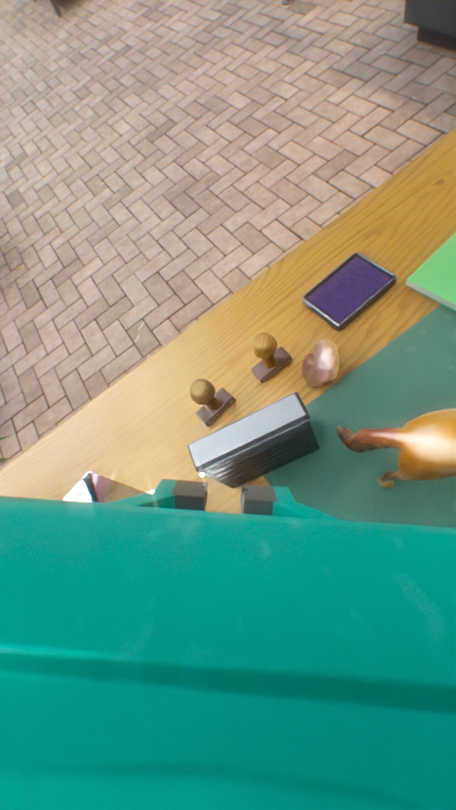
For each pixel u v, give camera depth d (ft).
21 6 14.791
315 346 1.417
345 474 1.298
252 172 6.673
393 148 5.863
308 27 7.931
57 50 11.793
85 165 8.545
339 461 1.321
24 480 1.729
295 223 5.883
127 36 10.585
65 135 9.421
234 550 0.172
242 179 6.679
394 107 6.208
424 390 1.326
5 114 11.084
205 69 8.573
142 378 1.749
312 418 1.413
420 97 6.114
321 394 1.439
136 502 0.297
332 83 6.958
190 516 0.208
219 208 6.567
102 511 0.206
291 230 5.858
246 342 1.650
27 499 0.221
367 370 1.420
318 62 7.350
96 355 6.074
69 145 9.153
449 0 5.715
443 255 1.474
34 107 10.646
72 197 8.178
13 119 10.777
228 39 8.781
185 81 8.641
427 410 1.296
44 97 10.719
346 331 1.522
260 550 0.174
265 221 6.092
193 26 9.598
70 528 0.184
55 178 8.731
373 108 6.355
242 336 1.669
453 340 1.363
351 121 6.399
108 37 10.962
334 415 1.392
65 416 5.788
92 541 0.172
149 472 1.546
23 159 9.612
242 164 6.841
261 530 0.195
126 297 6.394
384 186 1.757
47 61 11.685
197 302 5.852
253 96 7.577
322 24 7.814
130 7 11.329
